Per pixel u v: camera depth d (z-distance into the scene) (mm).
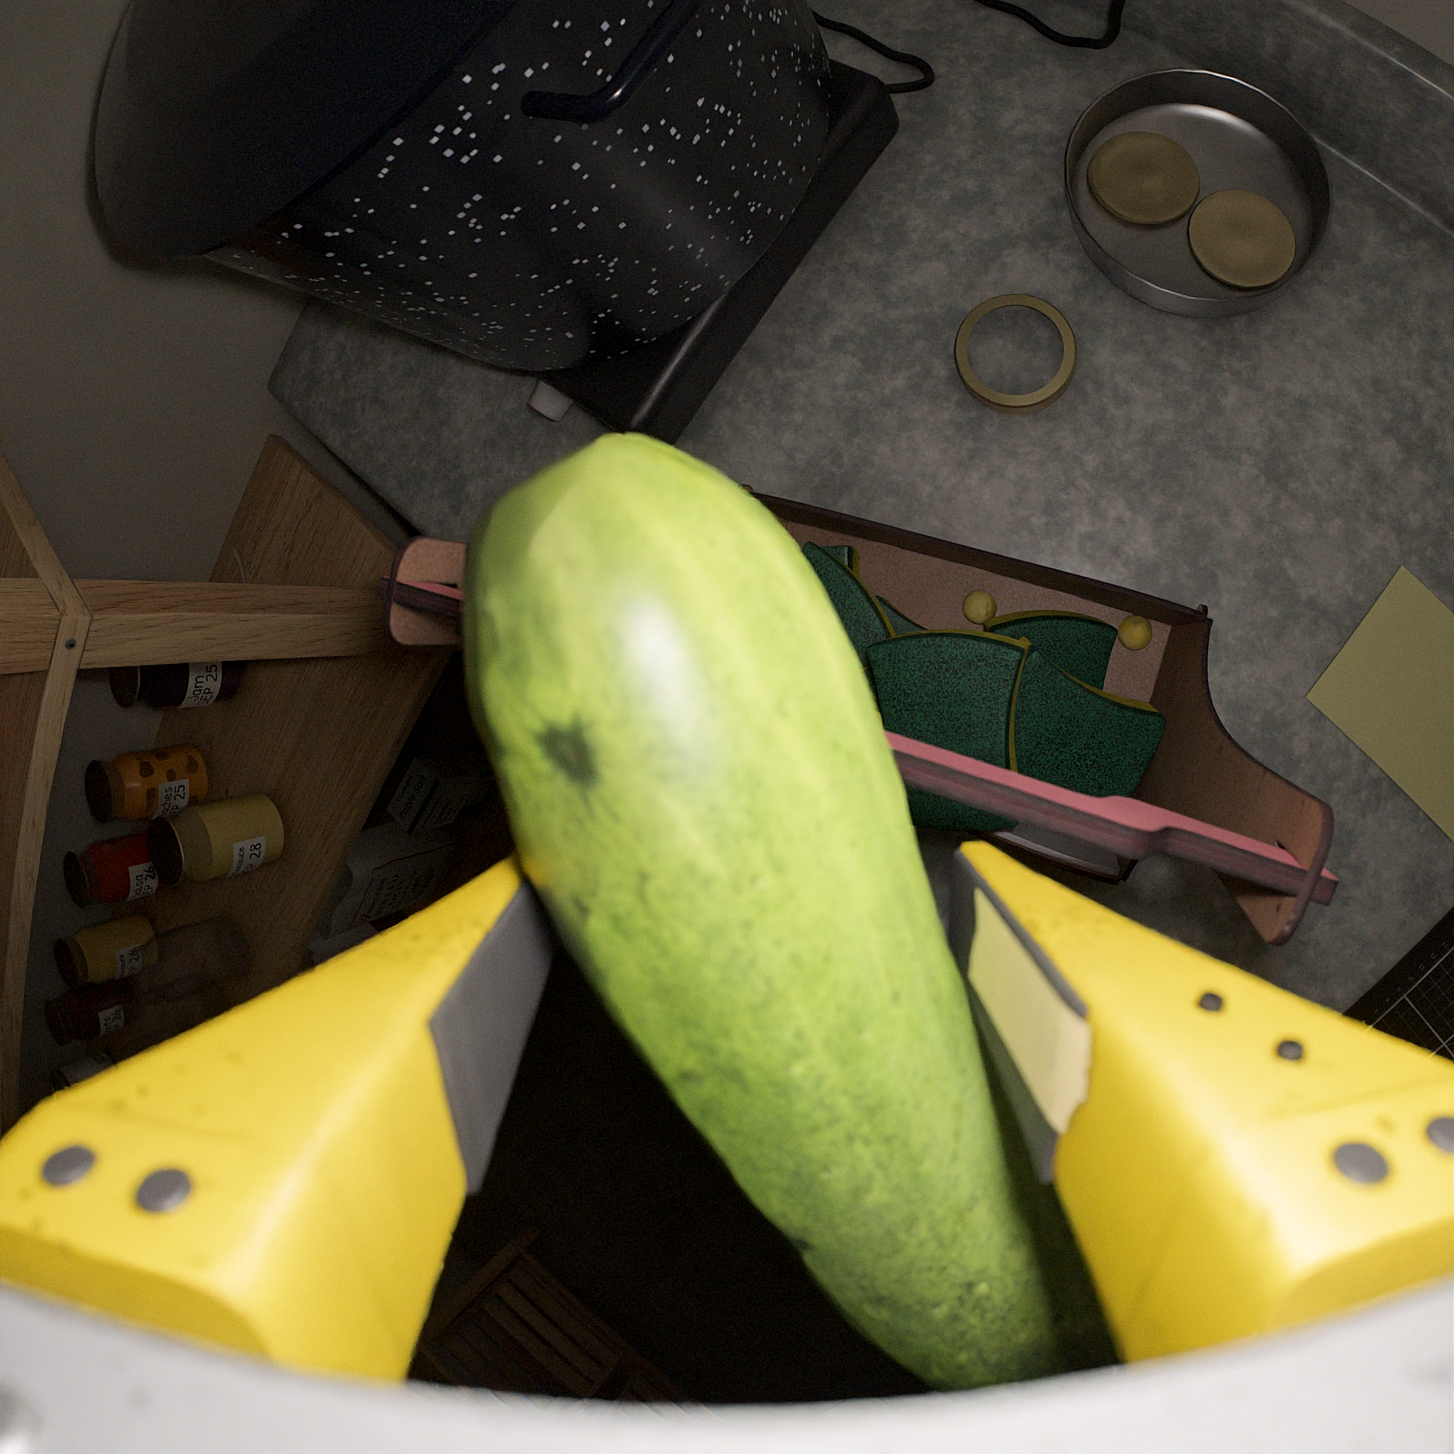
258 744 784
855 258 476
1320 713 401
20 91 338
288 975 820
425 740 1178
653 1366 1694
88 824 851
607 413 479
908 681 356
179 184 238
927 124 445
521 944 94
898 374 476
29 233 414
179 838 659
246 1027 60
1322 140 347
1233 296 388
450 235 285
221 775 818
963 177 442
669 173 307
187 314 576
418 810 1002
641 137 279
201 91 217
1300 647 402
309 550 726
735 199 350
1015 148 426
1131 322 417
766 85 309
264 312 638
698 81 274
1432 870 378
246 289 606
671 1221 1714
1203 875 436
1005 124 426
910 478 481
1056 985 70
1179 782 297
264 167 222
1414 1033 384
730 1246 1661
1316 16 266
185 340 592
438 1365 1413
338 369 654
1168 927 447
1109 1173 57
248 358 659
